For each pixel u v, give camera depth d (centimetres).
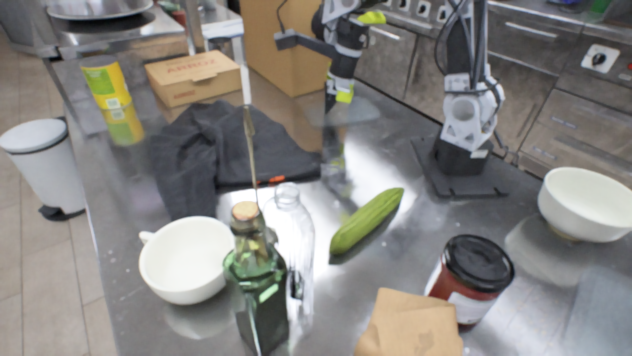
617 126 138.3
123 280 42.6
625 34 126.9
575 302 41.6
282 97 83.2
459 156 56.3
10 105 254.4
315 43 64.2
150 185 56.7
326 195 55.8
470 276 33.8
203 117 72.9
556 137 161.8
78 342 120.6
